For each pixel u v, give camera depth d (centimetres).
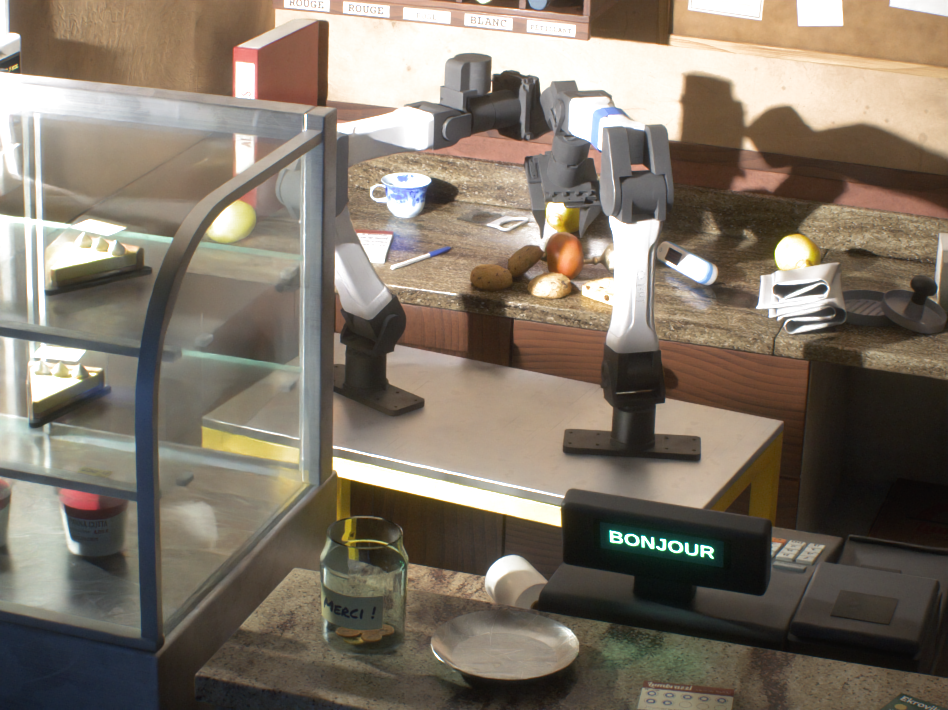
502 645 226.4
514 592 271.6
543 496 332.7
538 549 398.4
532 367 387.6
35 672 234.4
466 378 371.9
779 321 378.7
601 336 381.9
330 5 403.1
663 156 336.6
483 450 345.6
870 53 400.9
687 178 420.4
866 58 400.7
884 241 410.1
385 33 429.4
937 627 243.4
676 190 419.1
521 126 368.6
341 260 350.5
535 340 385.8
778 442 358.6
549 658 224.2
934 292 375.0
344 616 222.7
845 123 408.1
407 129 352.2
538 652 225.2
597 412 360.5
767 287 385.9
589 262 397.8
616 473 339.3
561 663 222.3
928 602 235.6
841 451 424.2
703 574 235.1
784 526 382.8
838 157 410.5
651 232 337.6
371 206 428.5
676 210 420.4
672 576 236.6
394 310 359.8
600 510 234.8
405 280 391.5
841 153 410.1
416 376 372.0
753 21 405.6
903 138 405.6
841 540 264.5
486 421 355.9
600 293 384.0
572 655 222.5
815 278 373.8
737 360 375.9
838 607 233.9
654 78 416.3
